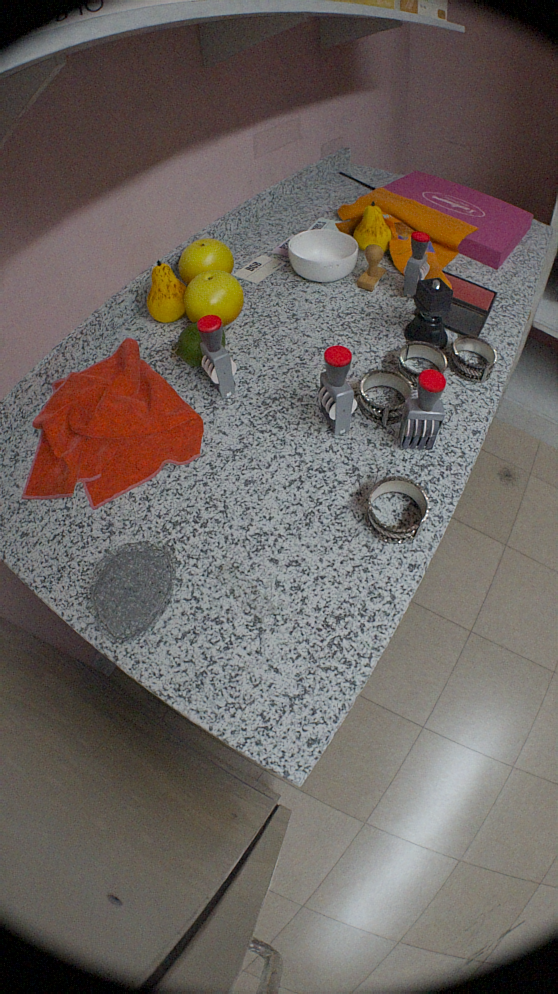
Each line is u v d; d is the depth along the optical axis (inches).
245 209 33.23
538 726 42.18
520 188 49.68
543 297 50.96
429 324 24.86
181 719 45.38
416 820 38.34
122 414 22.70
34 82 9.80
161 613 18.83
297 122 32.92
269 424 23.60
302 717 16.48
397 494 21.26
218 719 16.52
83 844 7.97
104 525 21.06
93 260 24.50
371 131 44.33
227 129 27.08
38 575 19.81
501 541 54.27
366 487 21.51
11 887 4.39
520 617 49.13
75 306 25.18
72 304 24.89
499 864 33.99
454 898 32.46
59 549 20.48
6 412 23.25
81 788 11.59
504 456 60.64
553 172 44.45
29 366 24.19
